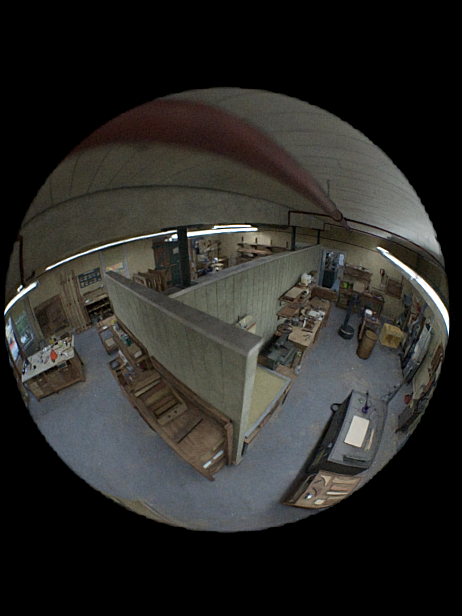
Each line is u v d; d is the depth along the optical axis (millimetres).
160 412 1336
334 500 498
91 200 584
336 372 3368
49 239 465
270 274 2546
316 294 4868
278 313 3188
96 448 1658
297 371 2446
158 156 417
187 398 1531
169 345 1336
